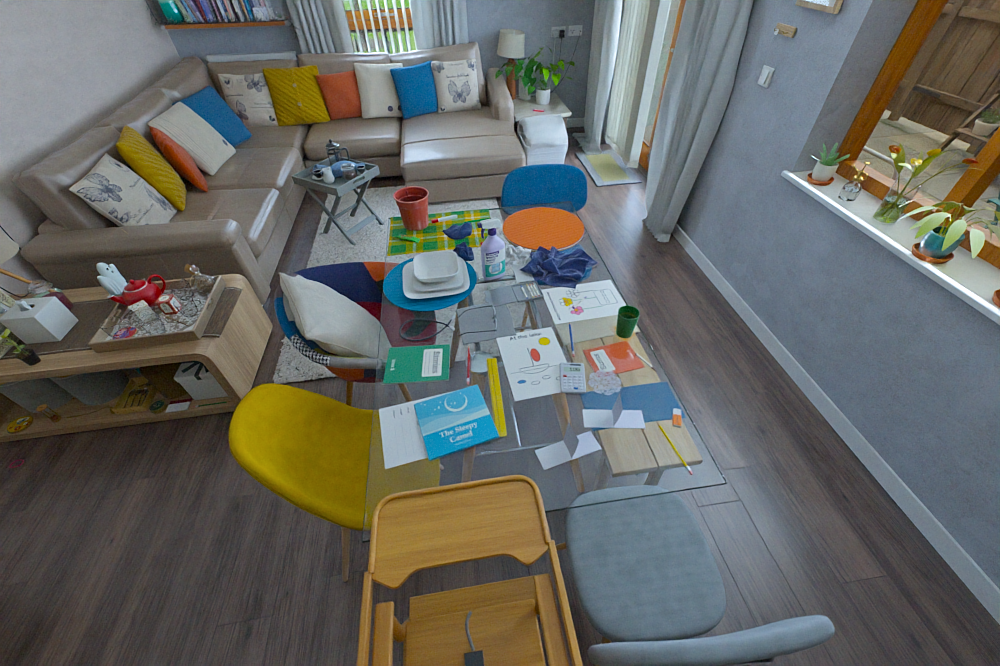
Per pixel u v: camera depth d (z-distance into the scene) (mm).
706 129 2694
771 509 1838
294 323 1677
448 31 4217
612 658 845
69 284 2499
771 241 2382
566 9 4348
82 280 2493
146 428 2200
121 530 1838
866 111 1990
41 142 2631
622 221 3562
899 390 1785
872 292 1846
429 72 4043
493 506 1084
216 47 4151
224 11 3835
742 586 1634
